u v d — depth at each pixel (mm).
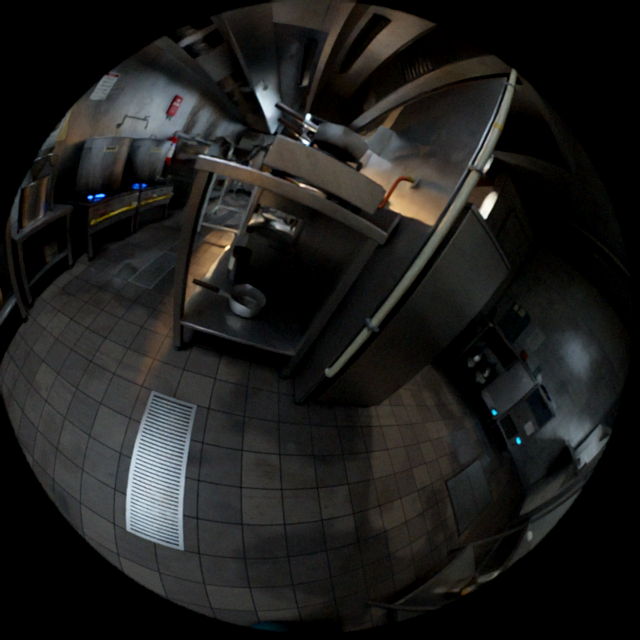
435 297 571
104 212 667
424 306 590
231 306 843
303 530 414
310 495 549
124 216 943
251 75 835
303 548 345
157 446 435
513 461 1088
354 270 627
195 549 202
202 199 441
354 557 332
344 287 664
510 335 1678
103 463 244
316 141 413
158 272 1060
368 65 672
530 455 911
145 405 515
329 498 559
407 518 526
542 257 1444
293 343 900
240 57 462
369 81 885
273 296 1120
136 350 642
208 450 534
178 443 491
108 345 558
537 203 939
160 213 1735
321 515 487
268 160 389
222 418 660
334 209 489
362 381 822
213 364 827
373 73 739
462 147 307
